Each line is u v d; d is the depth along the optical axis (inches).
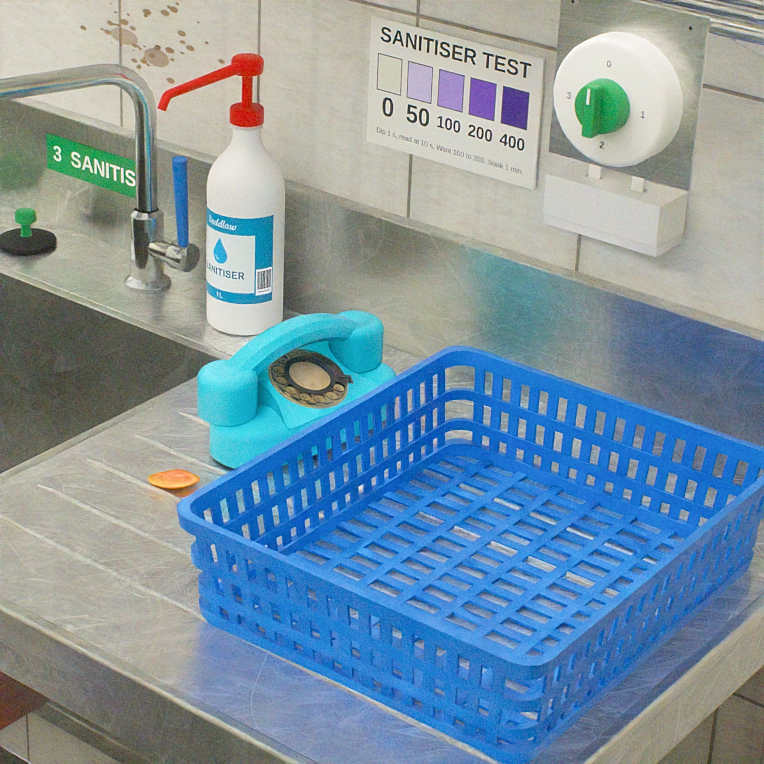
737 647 63.04
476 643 55.28
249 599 61.04
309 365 73.96
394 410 70.02
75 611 63.27
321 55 79.80
